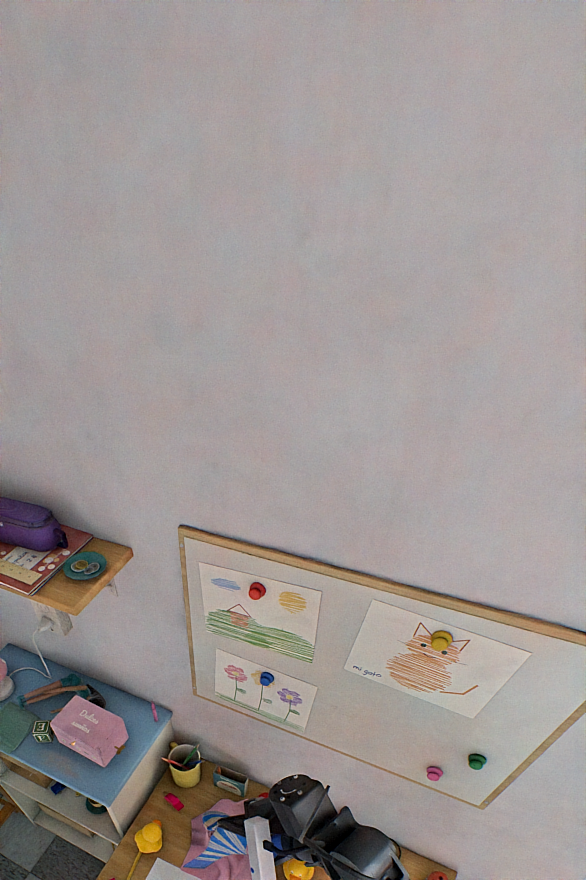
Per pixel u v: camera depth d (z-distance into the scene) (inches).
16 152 19.04
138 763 44.07
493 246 14.75
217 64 14.75
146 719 46.41
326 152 15.00
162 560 32.20
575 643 22.10
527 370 16.44
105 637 43.25
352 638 28.38
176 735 50.95
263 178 16.12
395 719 31.71
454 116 13.33
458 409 18.18
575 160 12.91
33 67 16.90
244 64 14.49
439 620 24.64
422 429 19.24
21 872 68.74
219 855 36.95
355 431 20.50
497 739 28.65
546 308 15.16
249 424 22.51
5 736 45.93
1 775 59.99
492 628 23.53
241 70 14.61
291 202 16.22
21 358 25.96
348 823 24.23
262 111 15.02
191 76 15.20
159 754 48.88
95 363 24.06
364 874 21.76
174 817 47.51
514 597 22.42
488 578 22.36
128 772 43.18
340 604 26.98
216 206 17.26
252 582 28.95
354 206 15.57
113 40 15.46
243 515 26.41
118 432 26.41
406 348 17.60
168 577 33.16
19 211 20.59
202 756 51.61
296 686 34.18
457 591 23.57
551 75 12.16
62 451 29.43
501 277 15.14
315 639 29.92
